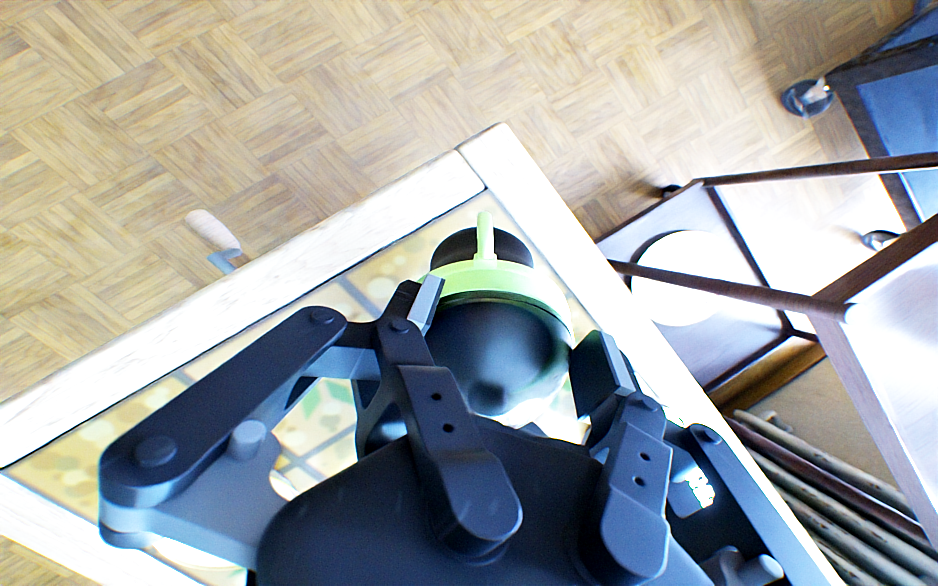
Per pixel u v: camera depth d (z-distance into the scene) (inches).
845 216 53.58
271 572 2.32
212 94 34.83
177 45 33.52
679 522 4.47
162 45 33.29
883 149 43.10
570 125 42.49
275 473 15.30
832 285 19.20
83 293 36.01
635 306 18.83
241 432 2.81
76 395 14.39
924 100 42.69
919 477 22.15
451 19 37.68
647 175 45.78
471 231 9.00
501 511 2.70
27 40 31.35
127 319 37.27
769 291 21.14
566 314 7.06
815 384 52.60
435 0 37.03
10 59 31.38
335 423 16.85
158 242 36.43
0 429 14.09
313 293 15.46
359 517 2.65
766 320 48.13
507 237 8.97
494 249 8.18
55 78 32.24
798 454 42.66
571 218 17.13
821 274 54.93
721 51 44.41
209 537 2.55
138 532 2.65
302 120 36.81
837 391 50.30
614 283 18.29
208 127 35.30
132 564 16.23
